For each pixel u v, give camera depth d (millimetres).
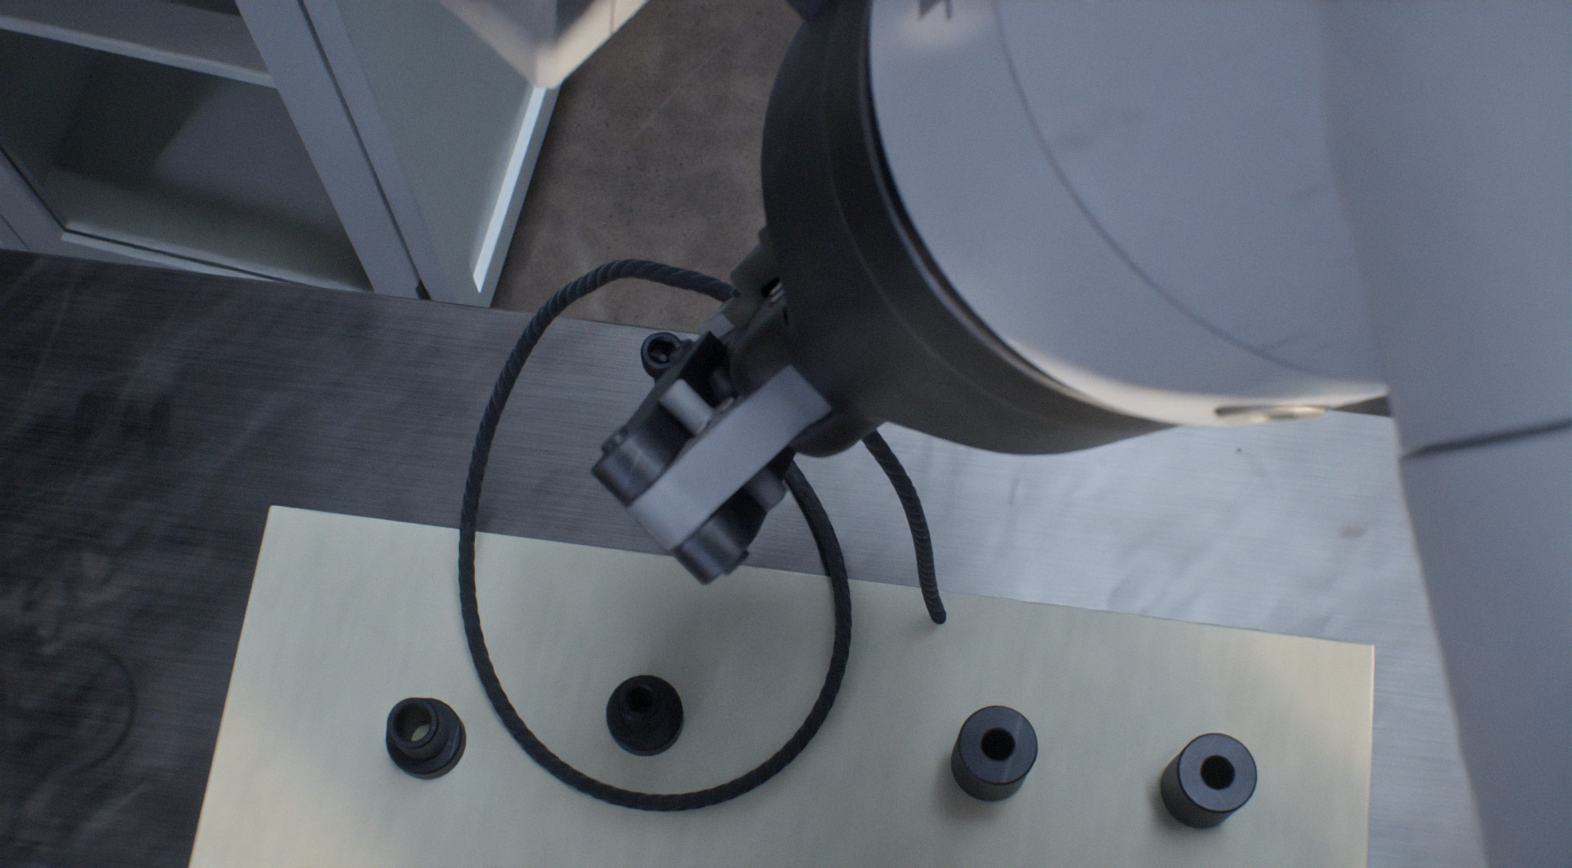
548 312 422
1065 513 483
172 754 463
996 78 183
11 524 483
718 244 1414
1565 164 115
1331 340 174
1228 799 434
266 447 490
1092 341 199
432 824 454
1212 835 453
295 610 472
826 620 471
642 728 449
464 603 461
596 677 466
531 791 457
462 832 454
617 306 1397
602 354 498
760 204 1425
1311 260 160
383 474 487
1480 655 131
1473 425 126
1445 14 122
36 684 469
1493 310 122
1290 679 465
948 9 190
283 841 453
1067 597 476
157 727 466
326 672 467
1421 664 469
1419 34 124
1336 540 480
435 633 470
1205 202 164
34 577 479
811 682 466
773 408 284
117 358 499
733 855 452
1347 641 469
